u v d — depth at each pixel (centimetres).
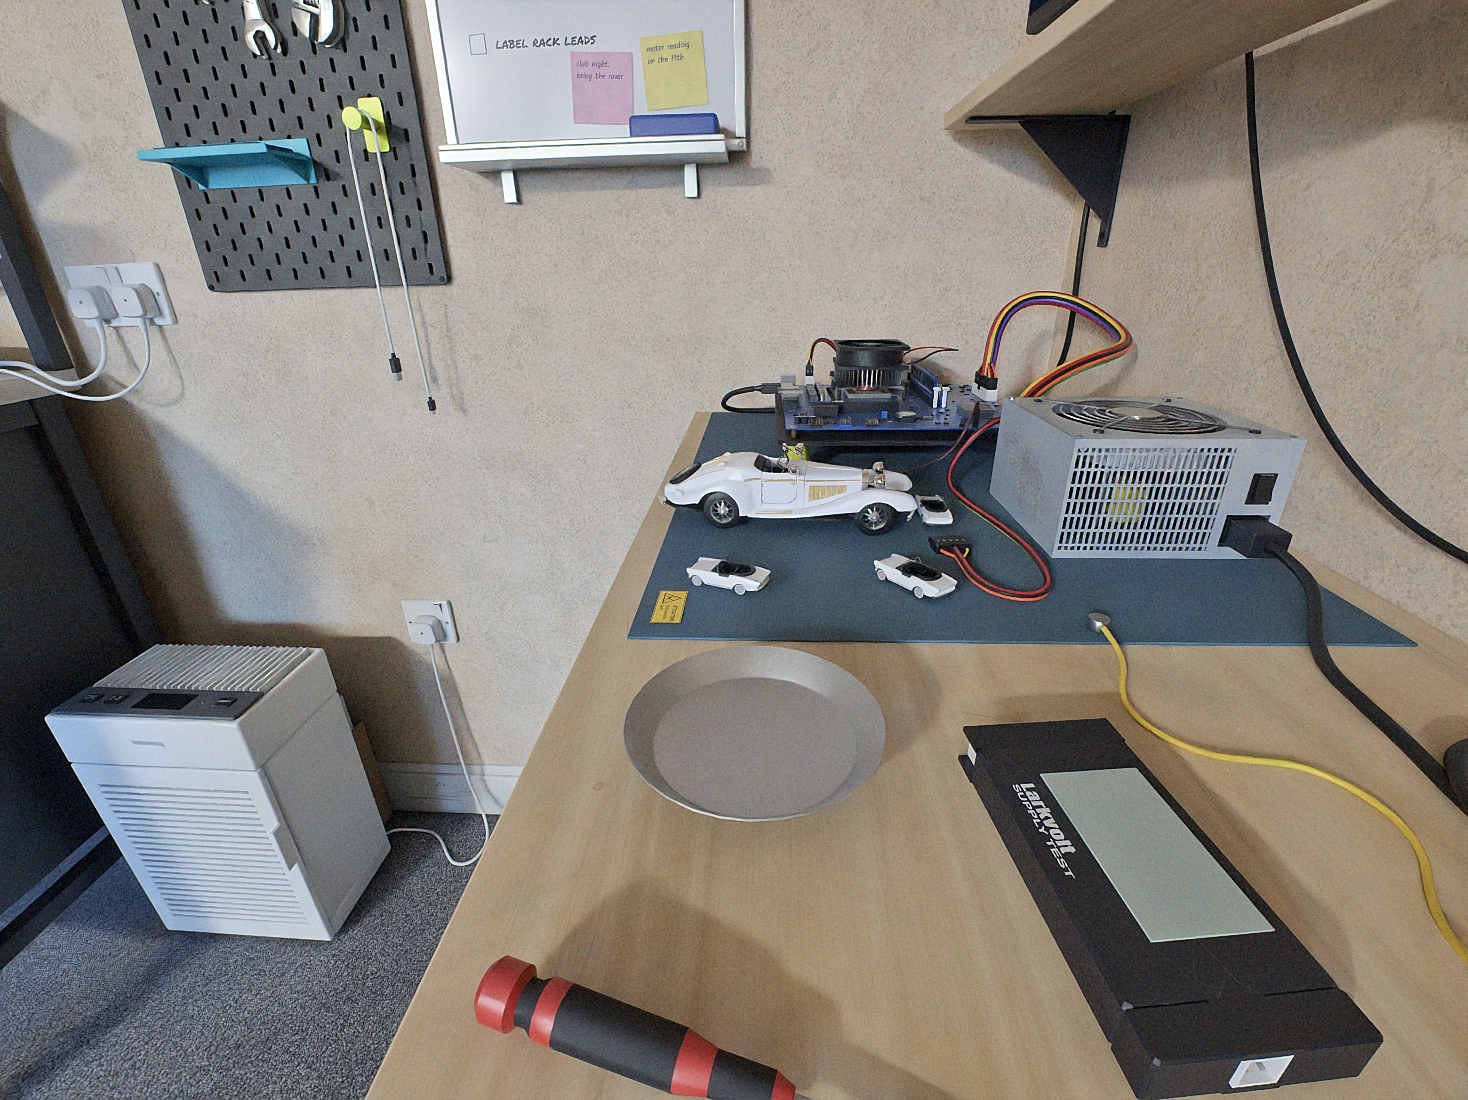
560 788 26.0
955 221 82.0
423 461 99.5
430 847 121.1
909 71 75.6
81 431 100.5
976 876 21.9
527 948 19.8
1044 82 55.0
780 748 26.3
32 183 85.5
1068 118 67.6
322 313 91.0
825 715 28.1
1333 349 43.0
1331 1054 15.3
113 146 83.2
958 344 88.2
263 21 74.4
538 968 19.2
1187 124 58.2
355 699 120.1
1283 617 36.6
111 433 100.4
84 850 120.5
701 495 49.5
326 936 102.1
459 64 76.7
